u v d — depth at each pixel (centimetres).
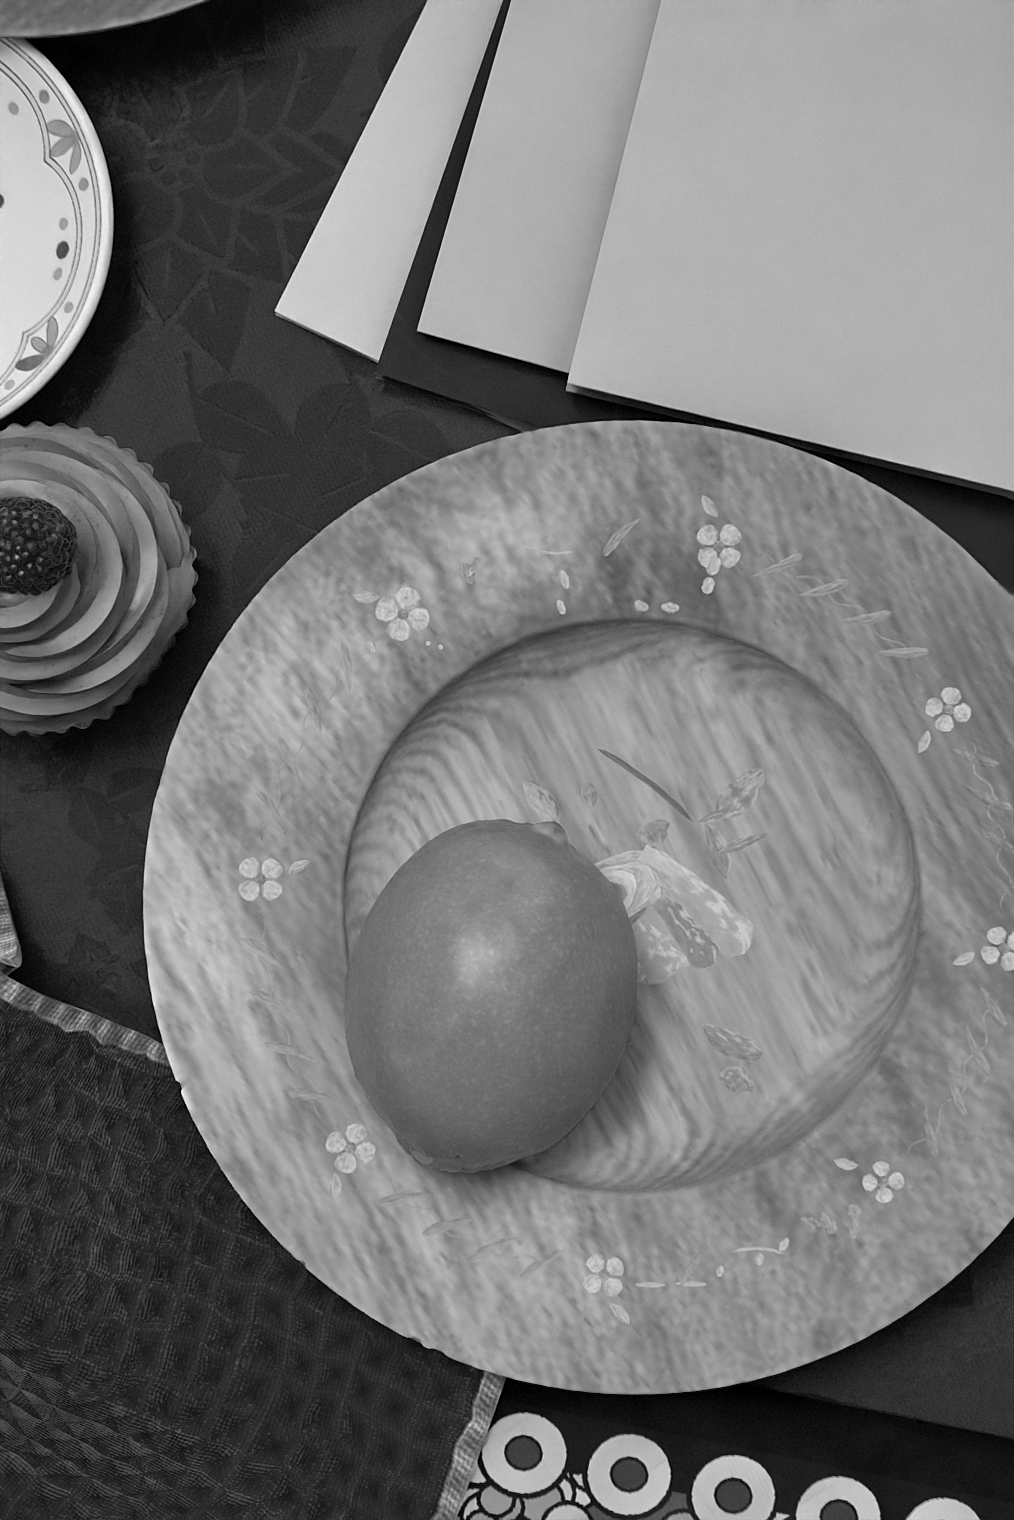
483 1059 57.0
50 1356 60.3
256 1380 62.4
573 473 61.6
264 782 61.7
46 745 64.6
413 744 62.7
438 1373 63.6
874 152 62.9
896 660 61.9
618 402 63.4
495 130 63.5
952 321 62.7
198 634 64.7
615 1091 62.8
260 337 64.9
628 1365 61.1
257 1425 62.5
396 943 57.7
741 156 62.9
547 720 63.0
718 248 62.7
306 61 65.0
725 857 62.9
